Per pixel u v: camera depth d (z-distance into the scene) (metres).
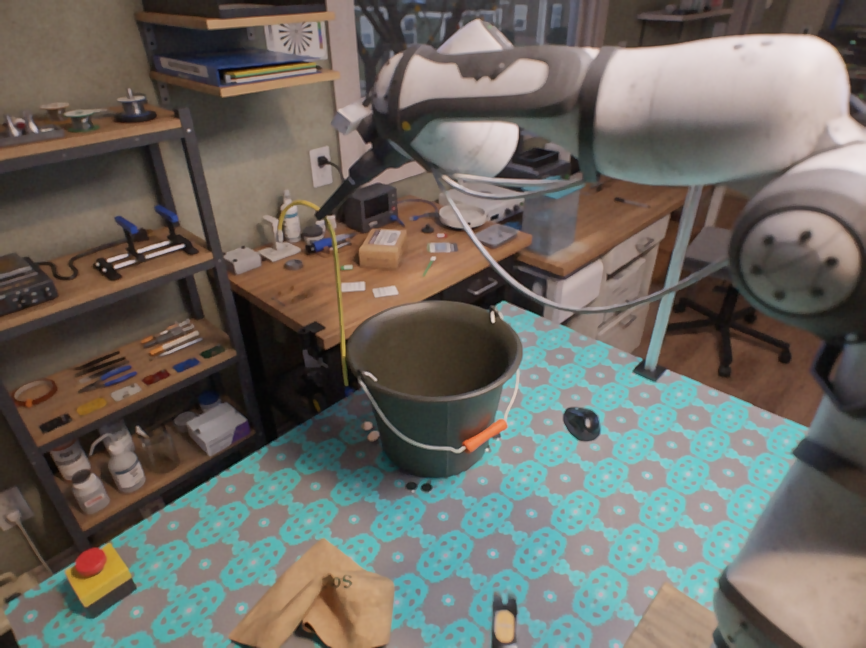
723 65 0.402
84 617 0.845
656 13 2.757
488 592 0.875
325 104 1.686
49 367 1.401
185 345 1.483
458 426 0.979
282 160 1.653
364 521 0.988
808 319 0.363
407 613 0.847
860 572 0.431
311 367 1.863
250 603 0.862
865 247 0.325
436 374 1.216
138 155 1.366
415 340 1.174
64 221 1.304
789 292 0.357
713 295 3.126
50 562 1.591
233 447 1.597
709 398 1.262
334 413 1.227
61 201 1.285
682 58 0.428
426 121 0.561
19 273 1.117
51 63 1.177
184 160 1.449
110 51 1.244
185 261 1.288
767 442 1.145
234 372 1.815
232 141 1.522
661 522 0.982
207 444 1.522
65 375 1.391
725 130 0.405
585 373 1.342
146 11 1.254
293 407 1.697
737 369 2.555
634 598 0.865
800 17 4.186
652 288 3.198
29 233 1.263
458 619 0.839
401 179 2.006
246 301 1.646
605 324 2.293
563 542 0.950
